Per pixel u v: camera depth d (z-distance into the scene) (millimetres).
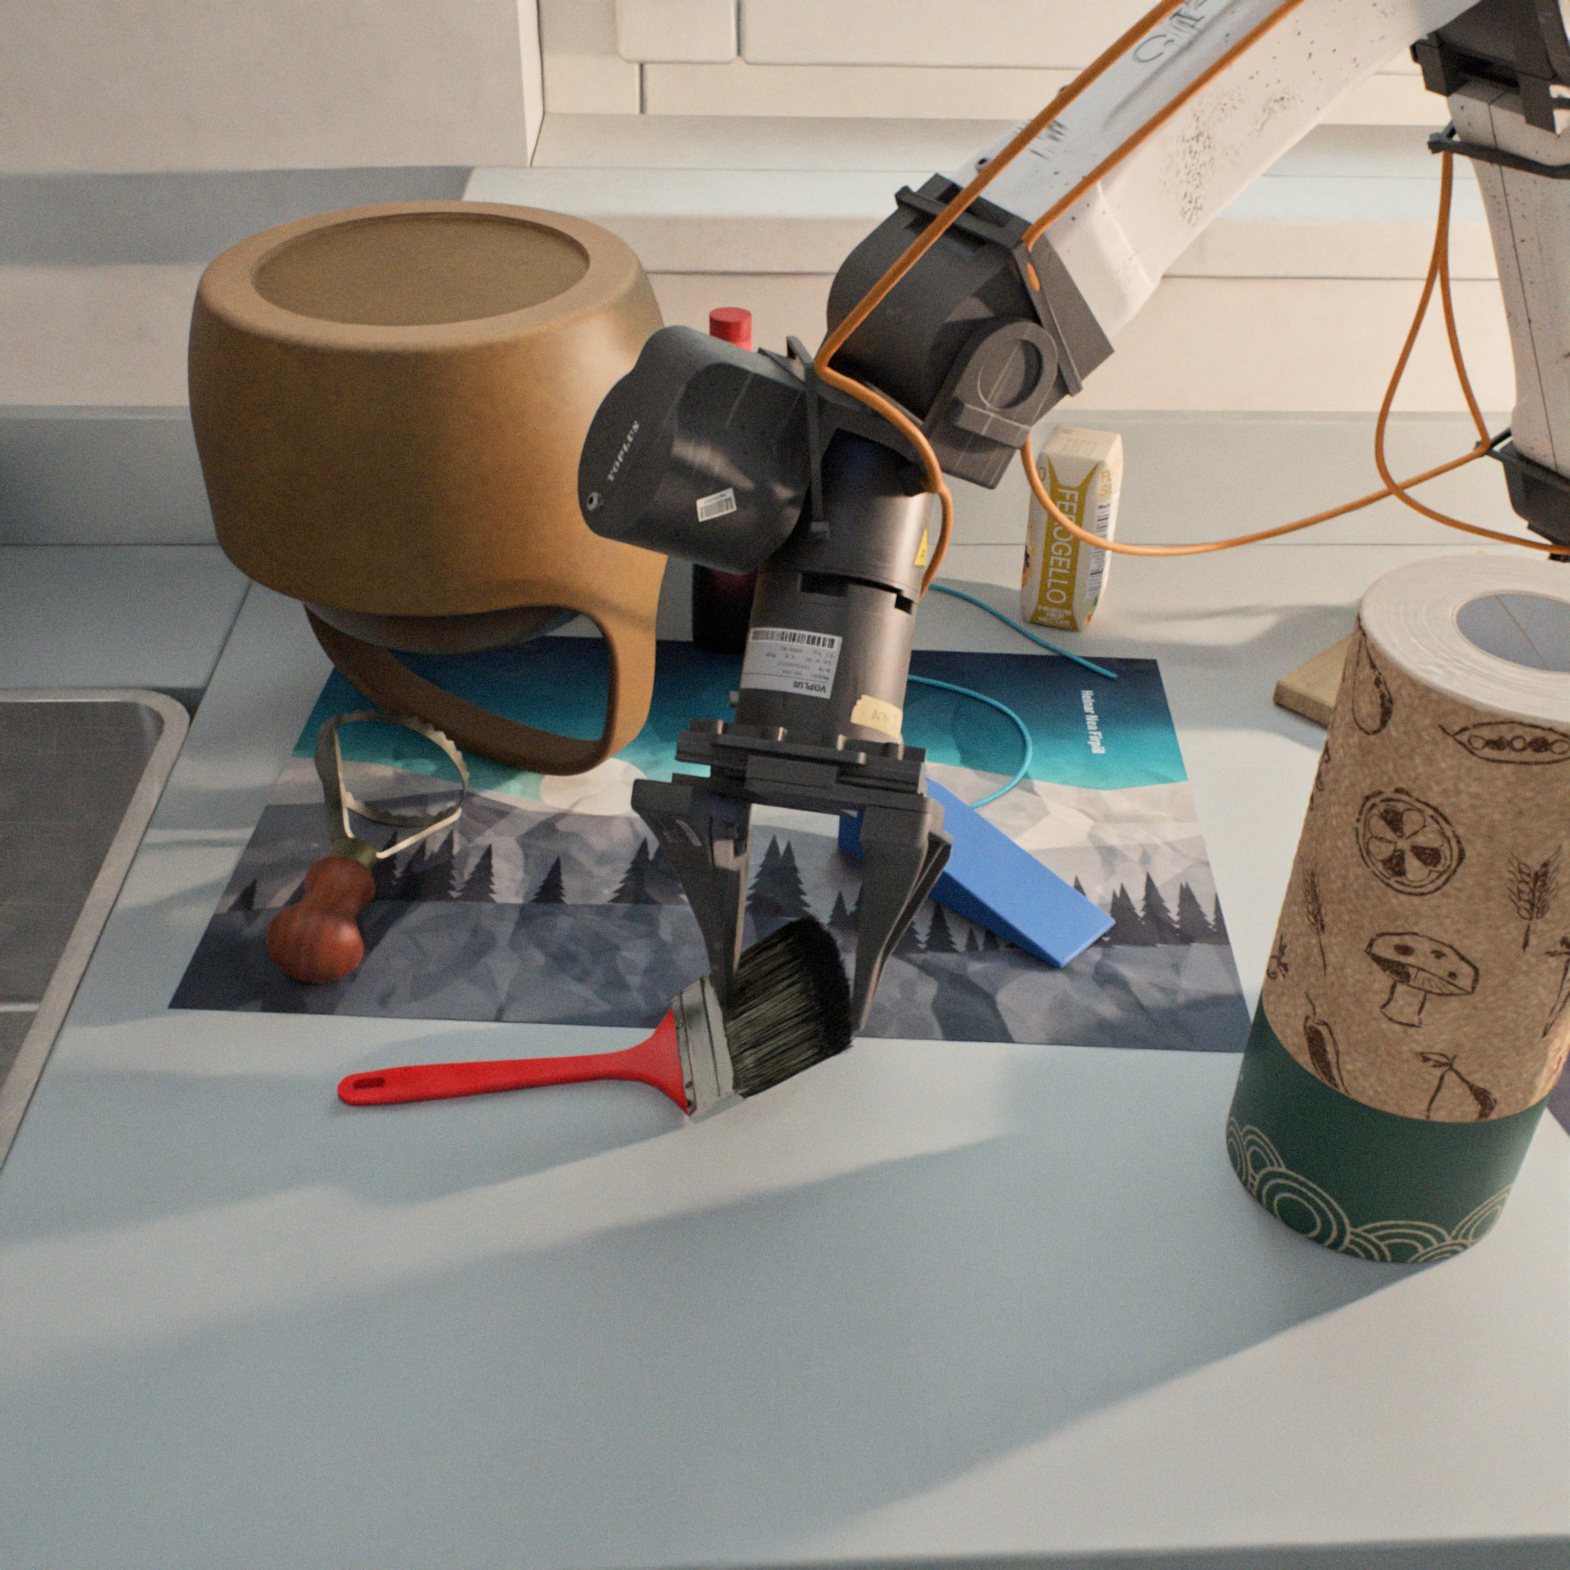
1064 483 873
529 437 642
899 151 918
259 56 842
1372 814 498
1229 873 756
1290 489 991
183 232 891
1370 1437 528
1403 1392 542
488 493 645
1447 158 666
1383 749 487
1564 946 498
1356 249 851
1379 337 958
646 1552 492
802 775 550
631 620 721
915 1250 582
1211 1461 520
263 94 852
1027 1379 542
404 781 796
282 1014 668
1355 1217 573
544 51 945
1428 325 956
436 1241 580
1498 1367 550
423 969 691
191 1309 555
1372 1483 515
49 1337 545
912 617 594
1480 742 462
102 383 938
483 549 658
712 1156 614
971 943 712
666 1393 534
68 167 869
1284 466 982
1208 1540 499
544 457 648
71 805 886
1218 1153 622
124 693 853
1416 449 979
